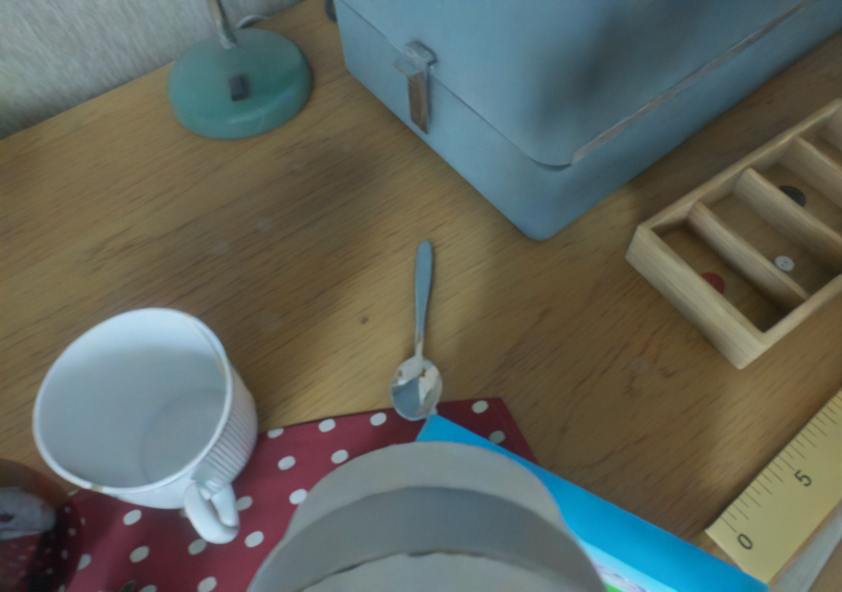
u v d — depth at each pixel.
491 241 0.400
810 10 0.418
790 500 0.305
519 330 0.365
